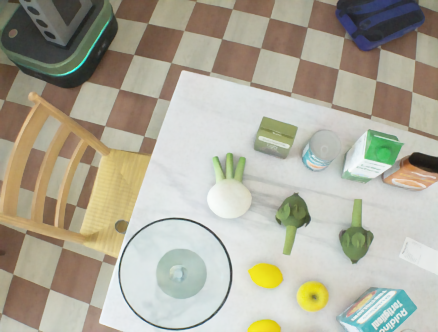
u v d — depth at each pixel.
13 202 0.930
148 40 1.966
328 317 0.912
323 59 1.933
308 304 0.861
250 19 1.994
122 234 1.265
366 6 1.849
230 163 0.988
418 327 0.900
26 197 1.762
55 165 1.801
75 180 1.782
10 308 1.630
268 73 1.913
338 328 0.905
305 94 1.884
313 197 0.987
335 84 1.898
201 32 1.975
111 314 0.916
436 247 0.951
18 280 1.663
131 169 1.320
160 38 1.968
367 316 0.756
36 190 1.015
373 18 1.830
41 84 1.911
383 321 0.729
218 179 0.967
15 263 1.683
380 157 0.800
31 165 1.802
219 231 0.967
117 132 1.840
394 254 0.948
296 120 1.039
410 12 1.850
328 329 0.905
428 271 0.935
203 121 1.039
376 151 0.805
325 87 1.894
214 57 1.936
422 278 0.931
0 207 0.877
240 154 1.016
